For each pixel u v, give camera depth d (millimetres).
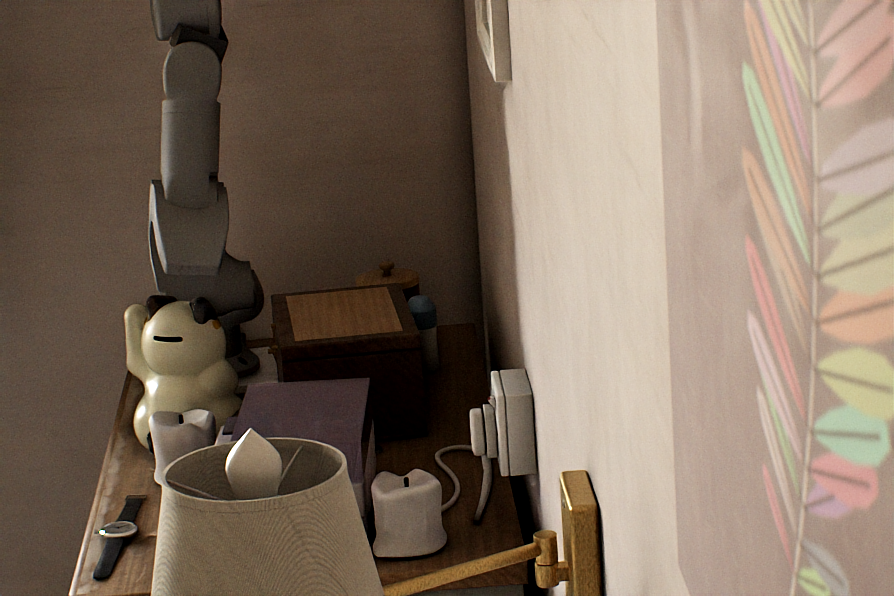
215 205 2601
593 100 1528
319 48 3138
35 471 3275
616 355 1505
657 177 1229
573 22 1624
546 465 2222
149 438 2688
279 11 3122
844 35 601
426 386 2888
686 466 978
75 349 3231
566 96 1720
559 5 1721
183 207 2590
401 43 3142
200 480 1662
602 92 1469
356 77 3151
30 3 3100
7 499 3284
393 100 3163
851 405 628
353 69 3148
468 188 3201
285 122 3162
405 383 2688
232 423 2491
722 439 870
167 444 2578
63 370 3238
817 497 688
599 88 1485
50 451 3268
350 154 3179
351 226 3206
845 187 615
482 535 2402
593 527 1708
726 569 885
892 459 583
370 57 3145
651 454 1352
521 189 2278
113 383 3247
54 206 3175
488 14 2436
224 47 2606
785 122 693
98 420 3260
